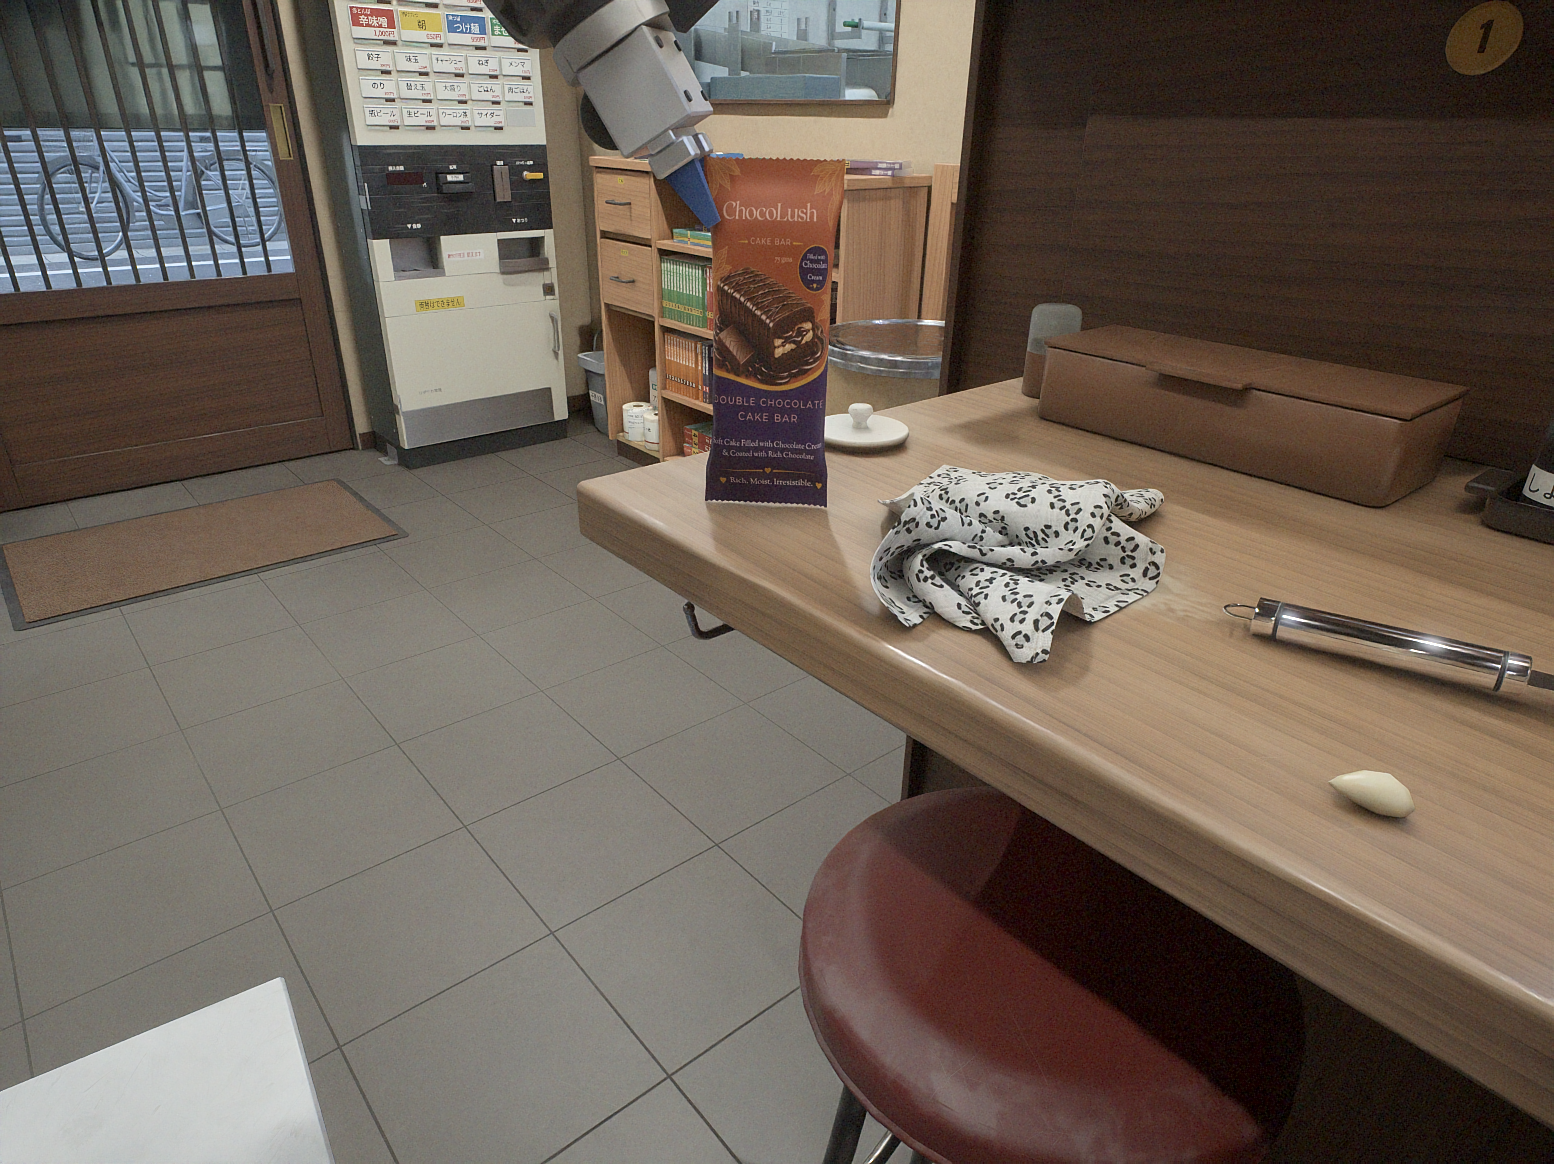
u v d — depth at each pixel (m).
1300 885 0.316
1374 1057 0.879
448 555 2.593
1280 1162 0.989
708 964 1.363
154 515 2.794
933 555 0.527
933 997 0.604
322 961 1.359
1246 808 0.344
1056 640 0.452
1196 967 0.628
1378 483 0.604
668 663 2.103
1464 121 0.650
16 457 2.788
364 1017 1.277
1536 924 0.297
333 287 3.145
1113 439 0.737
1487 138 0.643
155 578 2.425
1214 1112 0.551
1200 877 0.344
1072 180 0.888
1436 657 0.413
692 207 0.522
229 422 3.107
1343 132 0.705
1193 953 0.639
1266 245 0.764
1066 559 0.494
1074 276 0.899
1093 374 0.735
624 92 0.490
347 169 2.866
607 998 1.308
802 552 0.539
